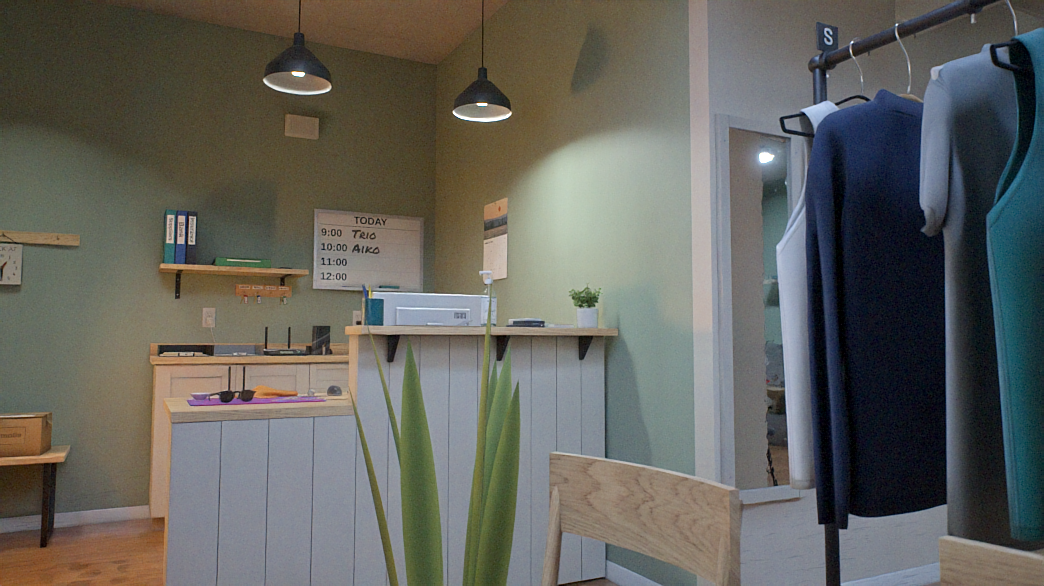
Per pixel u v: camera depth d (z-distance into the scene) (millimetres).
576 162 3450
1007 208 929
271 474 2505
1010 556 687
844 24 3031
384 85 4936
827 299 1122
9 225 3923
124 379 4127
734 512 974
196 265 4085
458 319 3081
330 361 4243
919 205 1225
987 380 1015
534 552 2946
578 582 3053
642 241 2981
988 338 1019
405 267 4916
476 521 1453
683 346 2739
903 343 1178
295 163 4634
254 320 4464
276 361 4106
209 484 2414
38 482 3913
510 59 4103
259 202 4520
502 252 4093
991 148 1036
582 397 3093
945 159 975
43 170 4010
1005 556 690
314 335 4394
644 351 2945
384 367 2709
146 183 4238
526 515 2939
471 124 4552
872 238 1153
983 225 1028
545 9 3766
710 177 2645
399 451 1424
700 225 2679
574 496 1254
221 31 4478
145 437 4158
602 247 3234
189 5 4229
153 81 4288
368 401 2674
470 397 2859
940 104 994
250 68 4543
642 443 2936
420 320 3004
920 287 1211
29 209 3969
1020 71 963
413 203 4980
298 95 4668
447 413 2811
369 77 4891
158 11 4307
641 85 3023
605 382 3179
